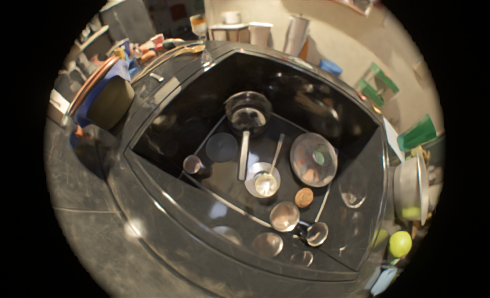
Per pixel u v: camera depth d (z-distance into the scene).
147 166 0.159
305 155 0.377
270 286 0.076
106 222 0.061
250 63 0.296
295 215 0.282
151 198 0.121
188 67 0.238
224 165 0.374
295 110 0.373
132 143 0.155
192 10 2.510
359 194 0.186
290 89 0.310
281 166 0.373
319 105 0.294
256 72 0.318
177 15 2.182
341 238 0.158
